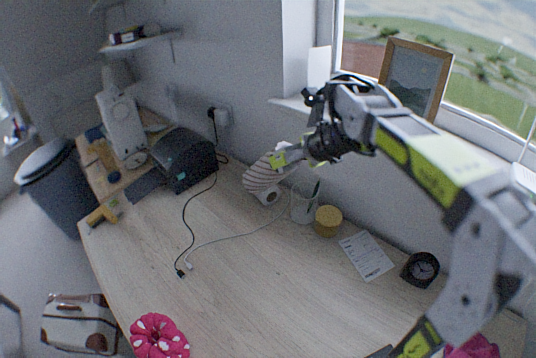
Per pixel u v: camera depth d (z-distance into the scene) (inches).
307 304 20.24
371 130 10.19
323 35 24.19
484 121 16.91
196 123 42.82
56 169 45.79
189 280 22.30
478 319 4.65
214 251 25.09
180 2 27.39
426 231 21.03
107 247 24.98
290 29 21.19
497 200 5.01
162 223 28.19
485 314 4.55
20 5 23.29
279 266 23.55
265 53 23.57
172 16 30.40
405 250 24.25
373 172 22.49
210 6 24.43
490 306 4.43
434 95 16.68
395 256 23.38
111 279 21.64
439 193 6.51
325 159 15.65
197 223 28.19
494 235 4.38
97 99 37.42
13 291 40.37
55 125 64.76
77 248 56.73
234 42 25.52
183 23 29.65
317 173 28.17
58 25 39.46
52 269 49.71
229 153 37.77
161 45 37.17
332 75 26.56
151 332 14.92
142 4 34.26
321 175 27.88
